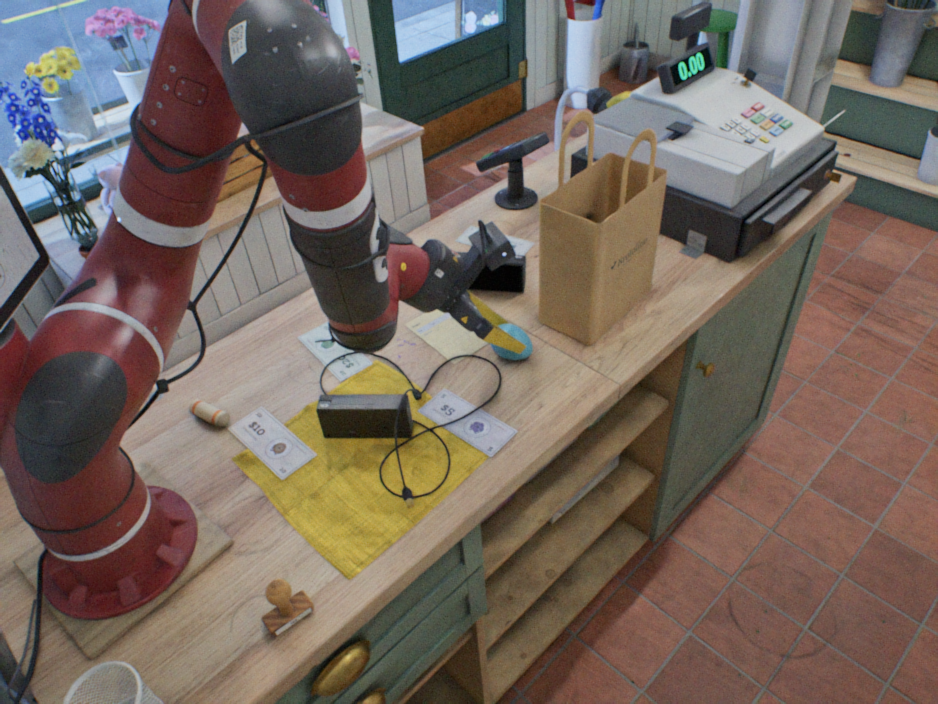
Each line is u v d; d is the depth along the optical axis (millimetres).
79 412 728
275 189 2703
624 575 1942
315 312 1379
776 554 1959
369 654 1005
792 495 2097
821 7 1664
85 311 766
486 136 3928
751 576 1916
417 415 1161
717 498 2108
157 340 815
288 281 2887
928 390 2366
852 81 3212
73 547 867
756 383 1938
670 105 1509
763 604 1856
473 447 1106
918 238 2996
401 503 1037
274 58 557
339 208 679
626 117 1514
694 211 1409
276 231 2743
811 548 1965
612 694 1714
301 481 1078
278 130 581
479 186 3529
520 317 1331
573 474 1431
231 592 949
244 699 844
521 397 1180
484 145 3848
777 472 2161
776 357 1942
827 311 2689
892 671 1710
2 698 1493
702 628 1819
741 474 2164
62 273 2519
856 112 3241
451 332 1308
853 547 1959
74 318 758
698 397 1624
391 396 1099
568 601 1780
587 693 1719
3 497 1090
